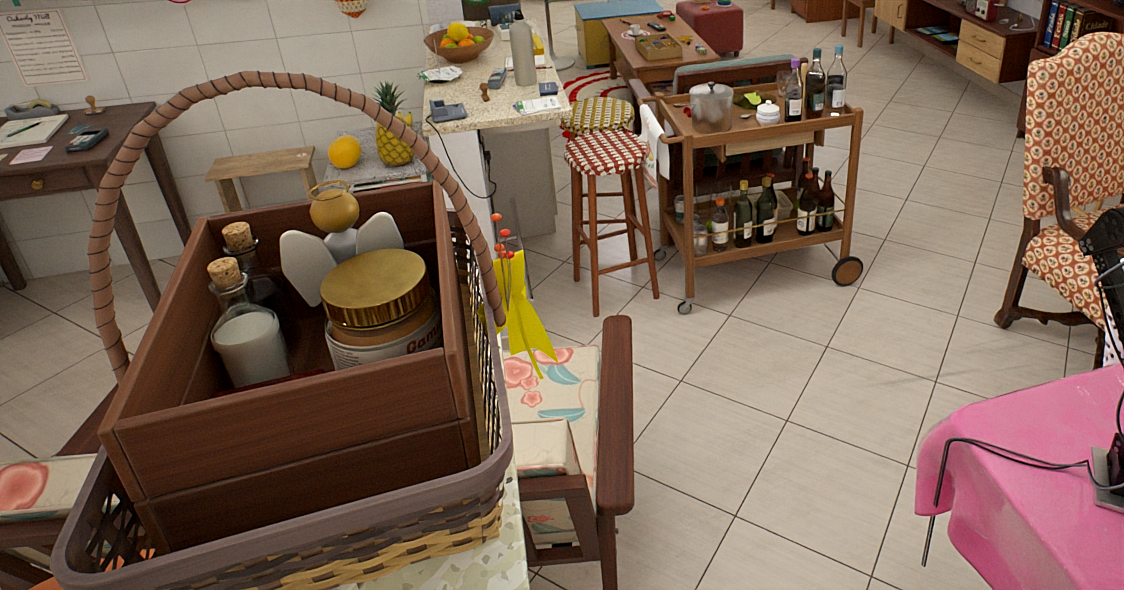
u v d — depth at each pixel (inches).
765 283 129.92
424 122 97.40
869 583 81.75
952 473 63.10
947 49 200.49
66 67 120.10
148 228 134.69
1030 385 107.82
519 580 17.18
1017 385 107.84
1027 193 107.51
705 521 88.63
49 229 129.86
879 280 130.41
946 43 204.22
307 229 23.43
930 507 64.68
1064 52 103.34
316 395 16.44
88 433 73.22
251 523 17.28
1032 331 118.20
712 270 133.41
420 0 132.12
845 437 99.69
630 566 83.66
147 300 118.66
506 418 17.64
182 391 18.72
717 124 111.63
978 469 60.05
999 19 184.69
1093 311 99.42
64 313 123.96
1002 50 176.38
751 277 131.49
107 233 17.12
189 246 21.04
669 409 104.34
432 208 24.54
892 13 219.96
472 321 25.12
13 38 116.39
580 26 223.65
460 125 97.03
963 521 61.45
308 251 21.54
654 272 123.86
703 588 81.34
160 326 18.09
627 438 72.08
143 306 125.34
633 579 82.31
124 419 15.42
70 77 120.85
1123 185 112.58
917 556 84.46
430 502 16.11
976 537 61.01
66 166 105.85
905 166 167.83
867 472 94.65
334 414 16.80
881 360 112.69
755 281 130.53
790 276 131.67
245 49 126.95
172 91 126.34
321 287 19.89
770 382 108.83
